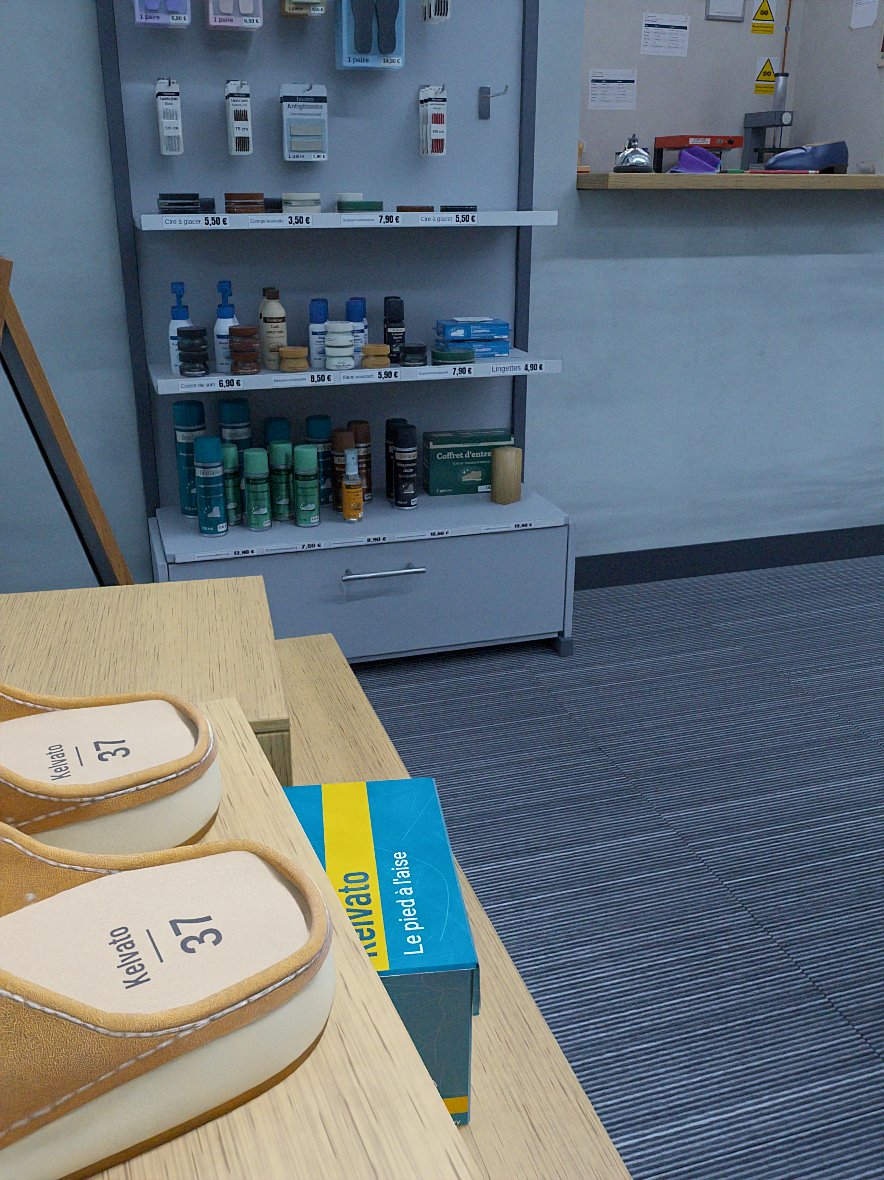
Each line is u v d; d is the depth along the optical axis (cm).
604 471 259.3
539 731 200.0
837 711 207.5
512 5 212.7
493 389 240.0
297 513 212.7
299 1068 28.5
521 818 172.8
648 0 590.1
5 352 152.6
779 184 230.6
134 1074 24.9
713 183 226.0
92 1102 24.6
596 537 265.1
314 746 104.6
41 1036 23.0
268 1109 27.2
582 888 155.7
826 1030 129.6
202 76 200.6
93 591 99.8
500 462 225.3
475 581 219.5
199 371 198.4
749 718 204.8
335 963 32.3
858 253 259.4
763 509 277.3
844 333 266.1
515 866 160.7
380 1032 29.7
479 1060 67.3
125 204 202.9
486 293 231.7
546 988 136.4
